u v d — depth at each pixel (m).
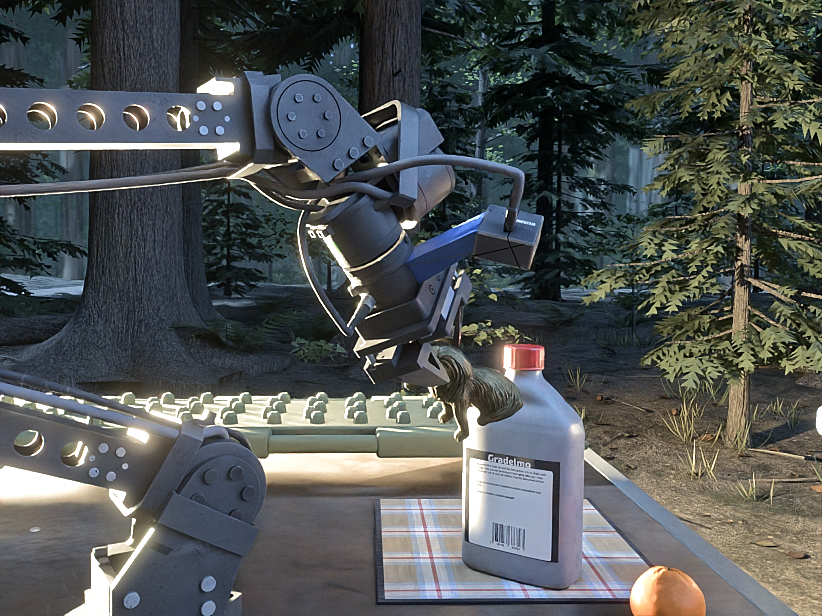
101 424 1.073
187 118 0.525
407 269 0.602
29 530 0.900
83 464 0.498
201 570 0.517
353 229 0.579
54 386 0.469
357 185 0.575
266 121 0.538
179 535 0.508
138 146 0.521
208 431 0.523
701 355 3.555
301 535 0.888
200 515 0.510
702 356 3.555
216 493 0.519
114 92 0.496
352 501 1.016
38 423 0.484
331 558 0.820
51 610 0.696
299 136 0.544
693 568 0.809
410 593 0.728
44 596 0.725
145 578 0.498
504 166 0.535
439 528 0.908
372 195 0.577
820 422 1.037
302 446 1.028
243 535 0.527
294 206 0.589
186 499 0.505
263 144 0.538
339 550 0.843
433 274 0.598
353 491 1.061
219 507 0.521
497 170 0.537
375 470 1.170
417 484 1.098
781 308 3.440
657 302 3.635
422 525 0.917
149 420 0.501
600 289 3.790
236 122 0.537
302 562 0.808
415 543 0.858
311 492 1.054
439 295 0.613
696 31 3.372
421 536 0.880
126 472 0.512
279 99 0.535
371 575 0.776
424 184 0.603
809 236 4.147
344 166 0.563
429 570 0.783
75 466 0.496
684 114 4.249
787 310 3.407
